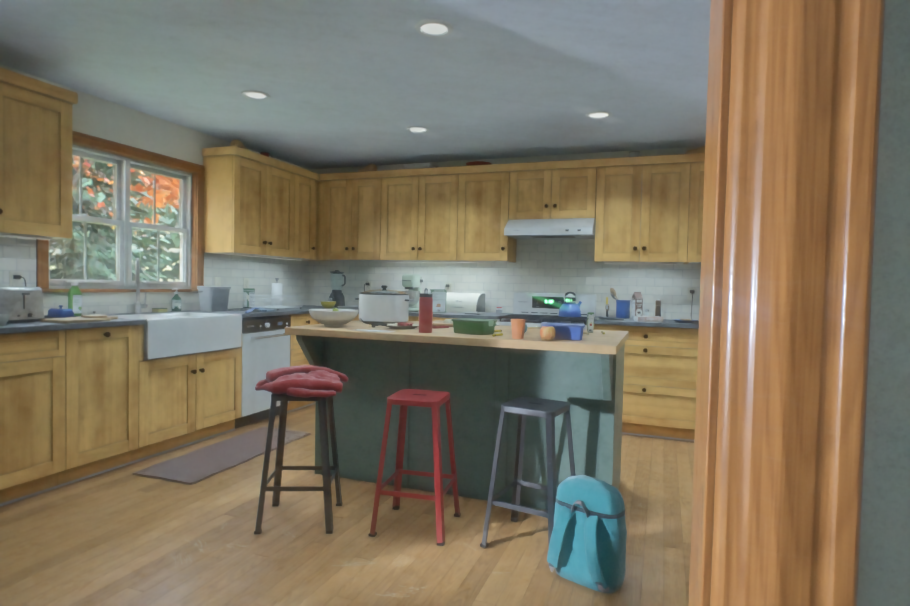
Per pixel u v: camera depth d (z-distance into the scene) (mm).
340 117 4212
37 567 2277
